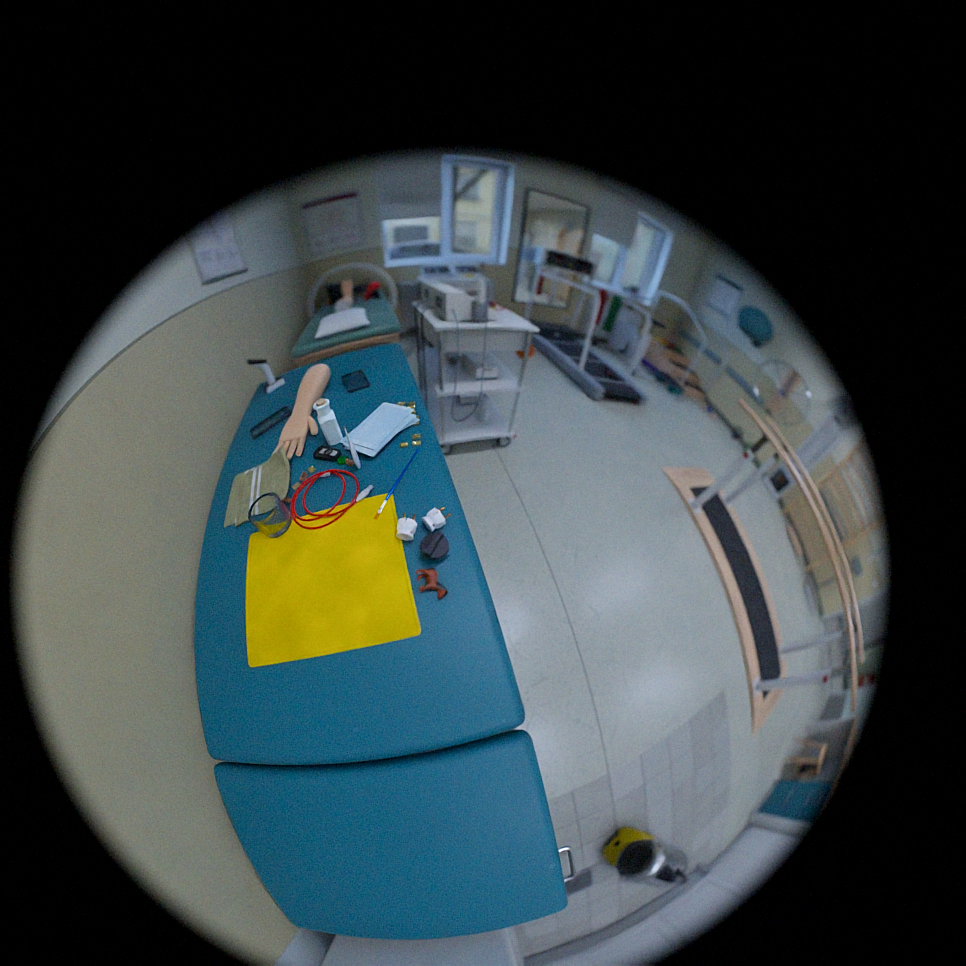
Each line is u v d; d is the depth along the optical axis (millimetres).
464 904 241
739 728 864
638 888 531
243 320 571
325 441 595
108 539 217
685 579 1223
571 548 1273
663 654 1078
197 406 467
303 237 688
